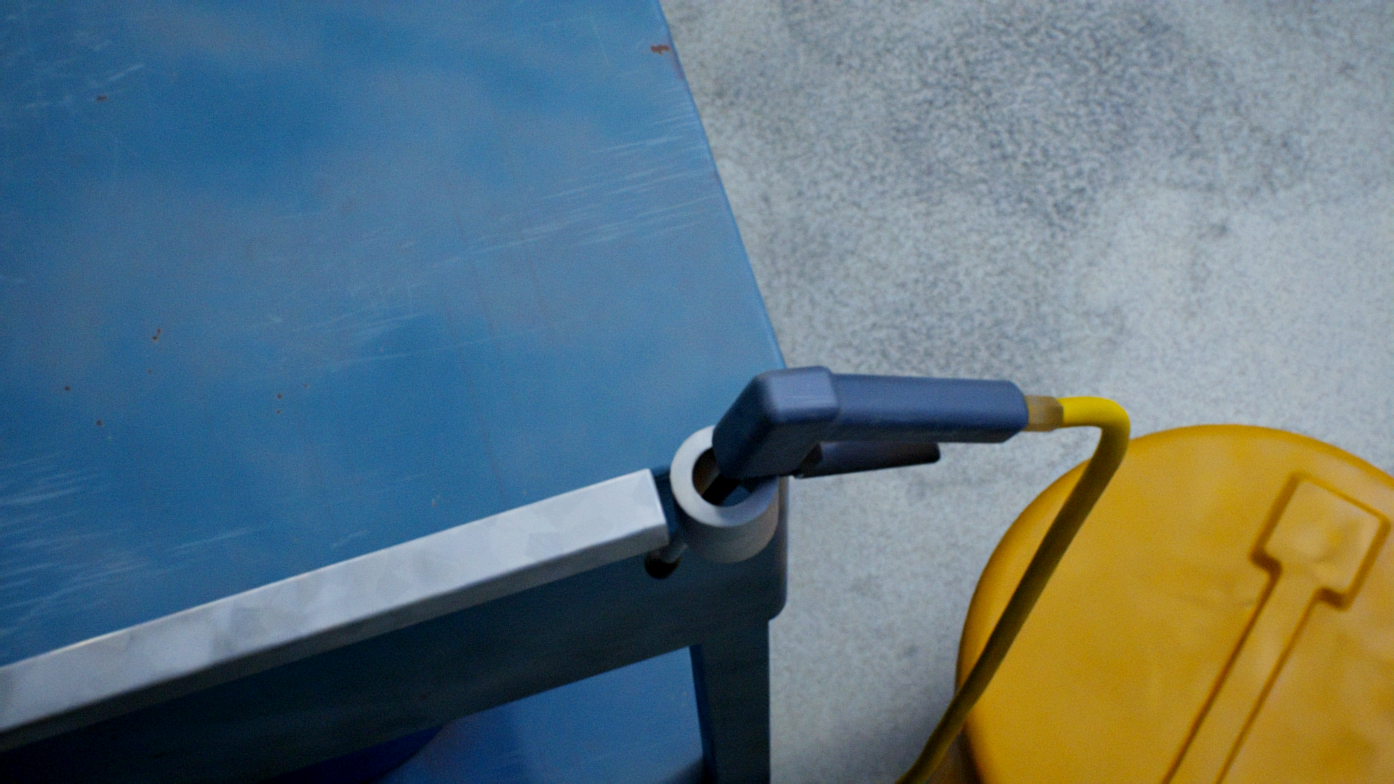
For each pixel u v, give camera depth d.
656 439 1.007
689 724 1.760
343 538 0.996
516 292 1.031
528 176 1.050
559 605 1.136
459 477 1.004
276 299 1.033
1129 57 2.129
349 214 1.046
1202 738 1.512
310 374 1.021
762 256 2.075
